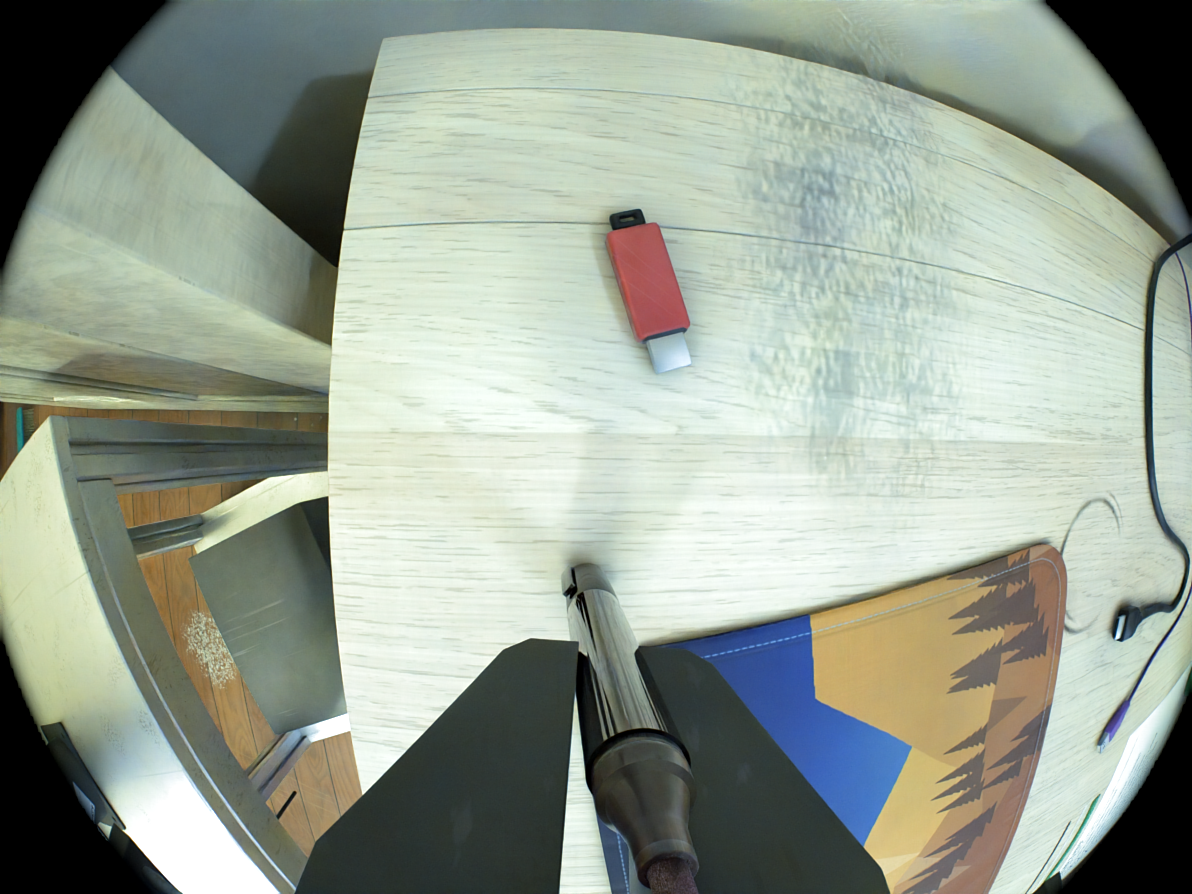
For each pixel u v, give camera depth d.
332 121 0.344
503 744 0.081
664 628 0.189
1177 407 0.224
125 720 0.196
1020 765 0.207
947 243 0.199
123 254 0.092
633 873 0.075
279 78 0.271
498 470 0.183
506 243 0.182
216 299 0.143
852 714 0.194
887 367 0.196
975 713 0.201
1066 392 0.208
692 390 0.189
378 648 0.179
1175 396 0.224
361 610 0.179
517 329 0.183
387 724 0.180
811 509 0.194
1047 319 0.206
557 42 0.182
